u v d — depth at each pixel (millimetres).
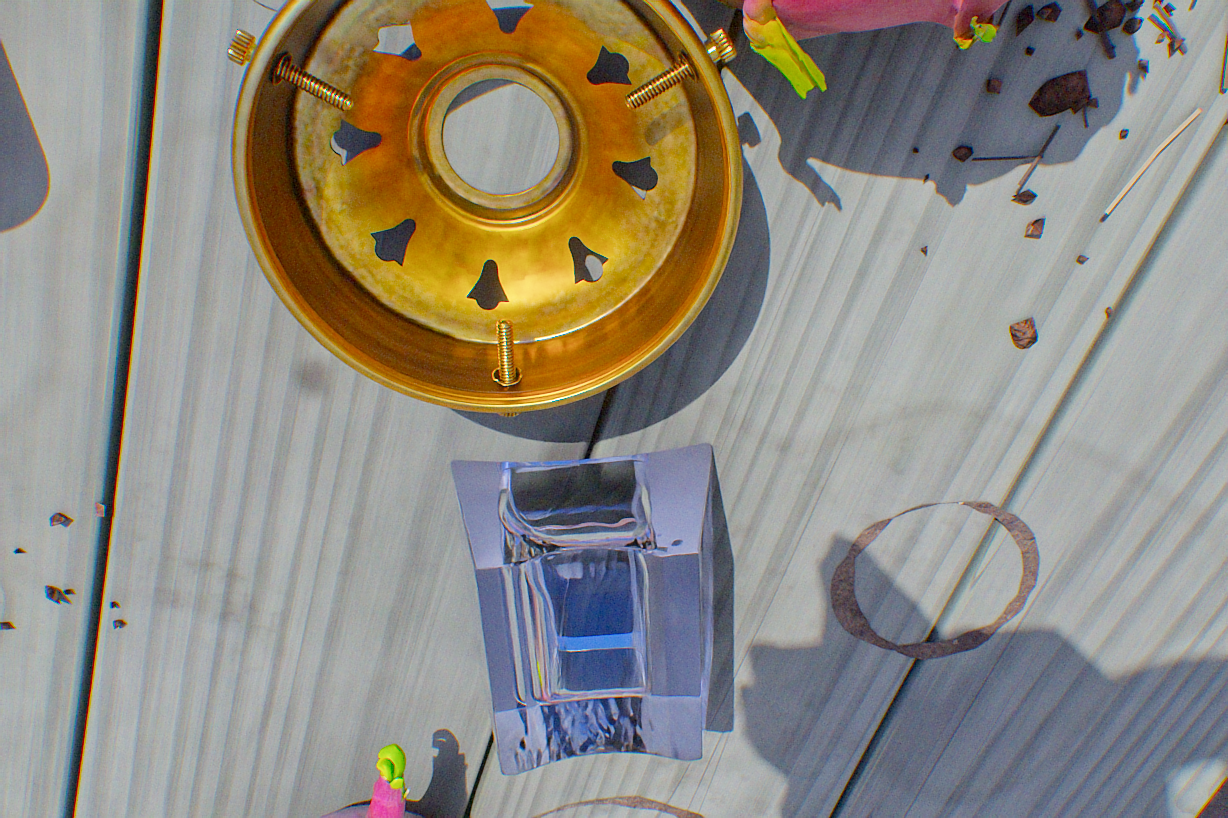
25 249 294
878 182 299
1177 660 392
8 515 334
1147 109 294
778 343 321
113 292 301
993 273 314
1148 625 383
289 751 388
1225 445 348
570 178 288
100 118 279
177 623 358
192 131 282
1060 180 302
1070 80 287
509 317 290
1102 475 351
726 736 398
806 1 215
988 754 410
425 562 352
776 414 333
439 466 335
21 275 298
